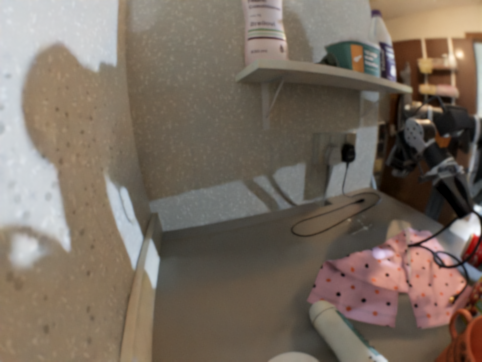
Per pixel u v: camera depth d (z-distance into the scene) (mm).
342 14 382
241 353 177
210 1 310
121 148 293
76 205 145
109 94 244
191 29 325
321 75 300
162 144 393
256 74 303
